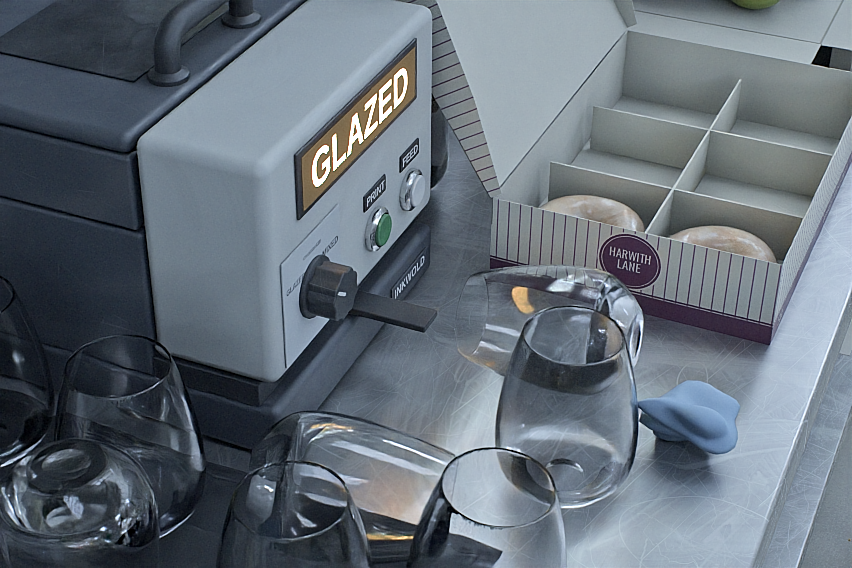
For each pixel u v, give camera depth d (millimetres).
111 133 885
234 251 890
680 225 1186
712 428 952
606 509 942
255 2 1033
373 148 989
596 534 924
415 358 1067
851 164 1294
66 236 940
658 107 1368
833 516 2260
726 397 982
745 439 998
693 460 981
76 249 942
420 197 1067
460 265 1163
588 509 942
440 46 1064
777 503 953
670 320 1106
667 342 1085
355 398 1030
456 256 1173
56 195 925
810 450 2011
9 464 970
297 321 937
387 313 1020
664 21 1413
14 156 922
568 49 1258
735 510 943
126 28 995
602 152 1300
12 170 929
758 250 1123
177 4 1026
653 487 959
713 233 1145
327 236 949
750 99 1337
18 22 1004
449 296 1129
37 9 1021
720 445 964
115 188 902
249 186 860
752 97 1335
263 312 907
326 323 1016
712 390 985
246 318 914
